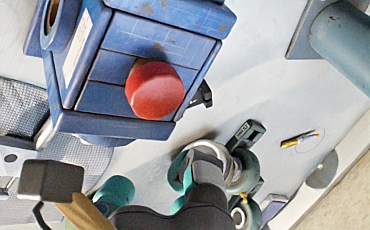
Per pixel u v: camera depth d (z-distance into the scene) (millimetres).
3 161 377
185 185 224
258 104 543
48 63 296
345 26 442
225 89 494
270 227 790
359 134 702
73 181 166
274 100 554
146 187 544
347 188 713
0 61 339
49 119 383
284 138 629
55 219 498
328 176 725
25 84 363
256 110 549
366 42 416
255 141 569
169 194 580
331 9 467
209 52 272
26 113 383
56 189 155
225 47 451
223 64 466
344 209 706
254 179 527
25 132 396
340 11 460
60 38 255
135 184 529
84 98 247
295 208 759
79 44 238
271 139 613
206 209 195
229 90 499
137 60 252
